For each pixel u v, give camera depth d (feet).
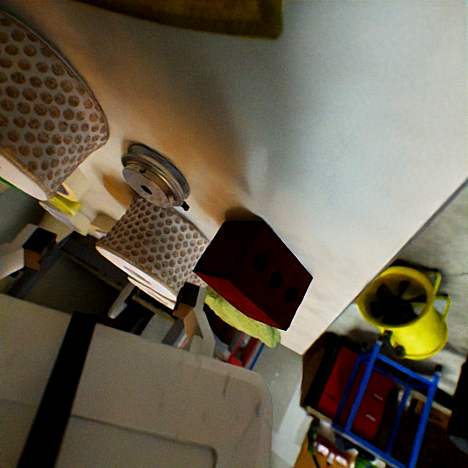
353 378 10.461
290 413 12.389
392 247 0.552
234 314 1.530
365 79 0.332
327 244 0.664
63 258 3.009
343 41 0.312
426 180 0.397
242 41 0.371
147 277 0.947
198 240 1.016
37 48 0.575
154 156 0.734
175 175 0.758
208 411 0.473
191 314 0.609
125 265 0.994
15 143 0.566
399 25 0.276
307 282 0.834
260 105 0.439
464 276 5.138
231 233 0.781
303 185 0.539
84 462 0.380
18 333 0.421
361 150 0.412
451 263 5.039
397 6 0.266
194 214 0.934
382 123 0.364
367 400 10.587
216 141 0.566
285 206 0.627
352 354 11.283
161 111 0.579
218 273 0.707
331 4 0.290
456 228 4.367
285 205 0.623
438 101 0.311
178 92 0.509
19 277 2.662
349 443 9.984
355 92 0.349
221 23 0.348
